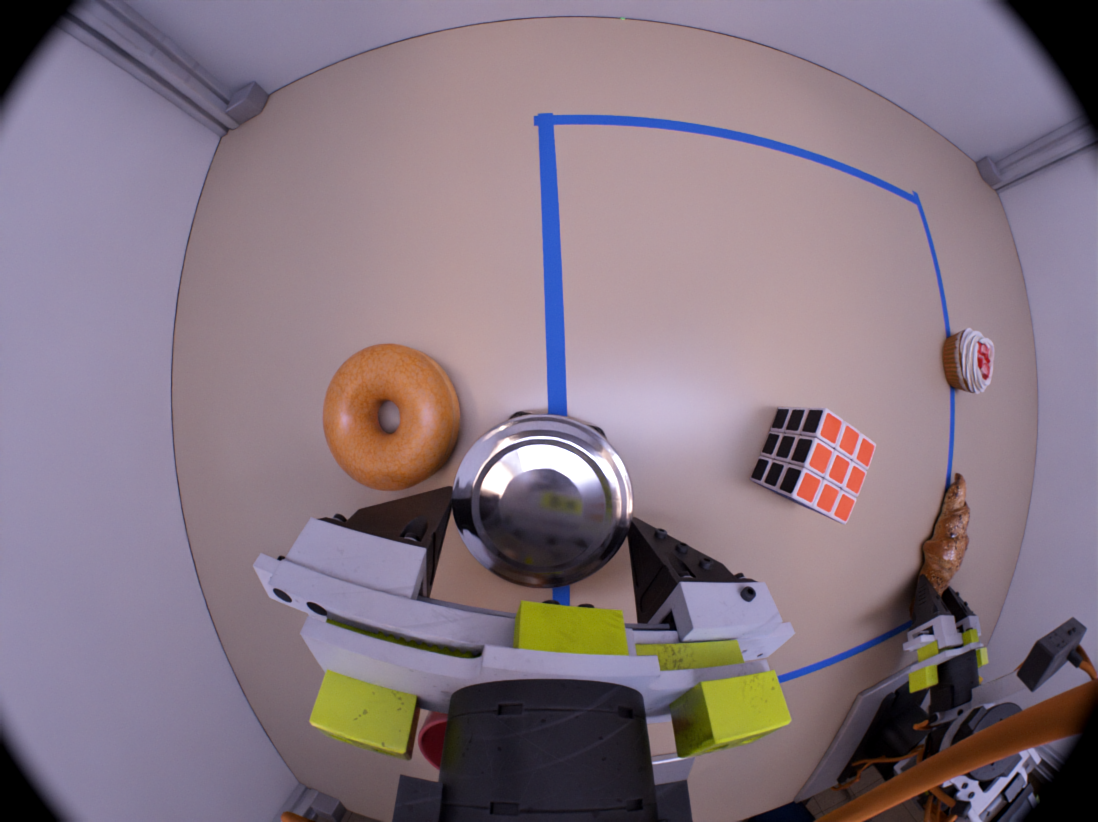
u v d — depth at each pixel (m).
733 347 0.228
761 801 0.243
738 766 0.242
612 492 0.151
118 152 0.109
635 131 0.224
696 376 0.231
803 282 0.222
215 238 0.250
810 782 0.228
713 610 0.106
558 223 0.231
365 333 0.243
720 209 0.223
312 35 0.180
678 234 0.227
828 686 0.232
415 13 0.194
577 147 0.228
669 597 0.120
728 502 0.233
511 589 0.244
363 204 0.239
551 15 0.217
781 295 0.224
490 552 0.155
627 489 0.152
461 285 0.237
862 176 0.209
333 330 0.244
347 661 0.075
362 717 0.072
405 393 0.202
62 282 0.098
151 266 0.208
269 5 0.112
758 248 0.223
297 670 0.264
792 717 0.236
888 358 0.218
